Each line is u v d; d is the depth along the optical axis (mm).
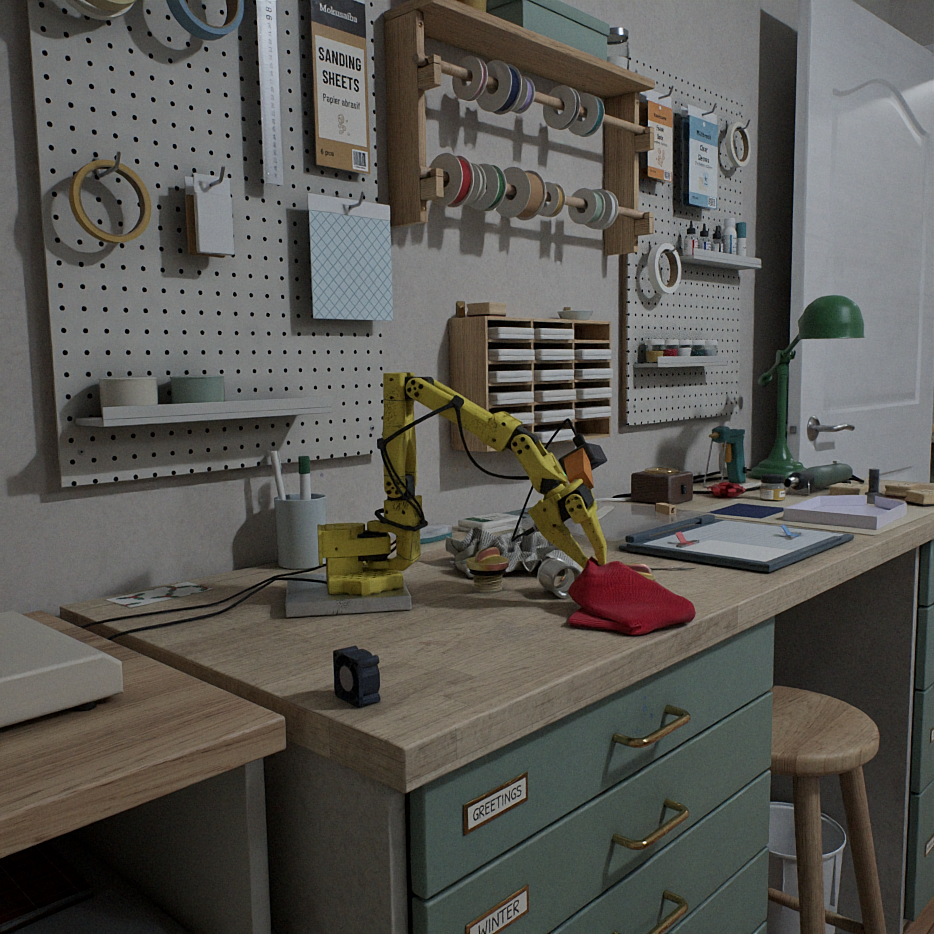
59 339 1031
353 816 715
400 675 801
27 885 864
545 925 811
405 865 701
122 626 969
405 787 653
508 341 1505
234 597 1084
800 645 1729
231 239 1132
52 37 1003
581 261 1777
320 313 1256
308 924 775
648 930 946
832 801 1715
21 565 1041
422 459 1497
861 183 2377
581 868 847
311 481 1334
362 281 1307
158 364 1121
